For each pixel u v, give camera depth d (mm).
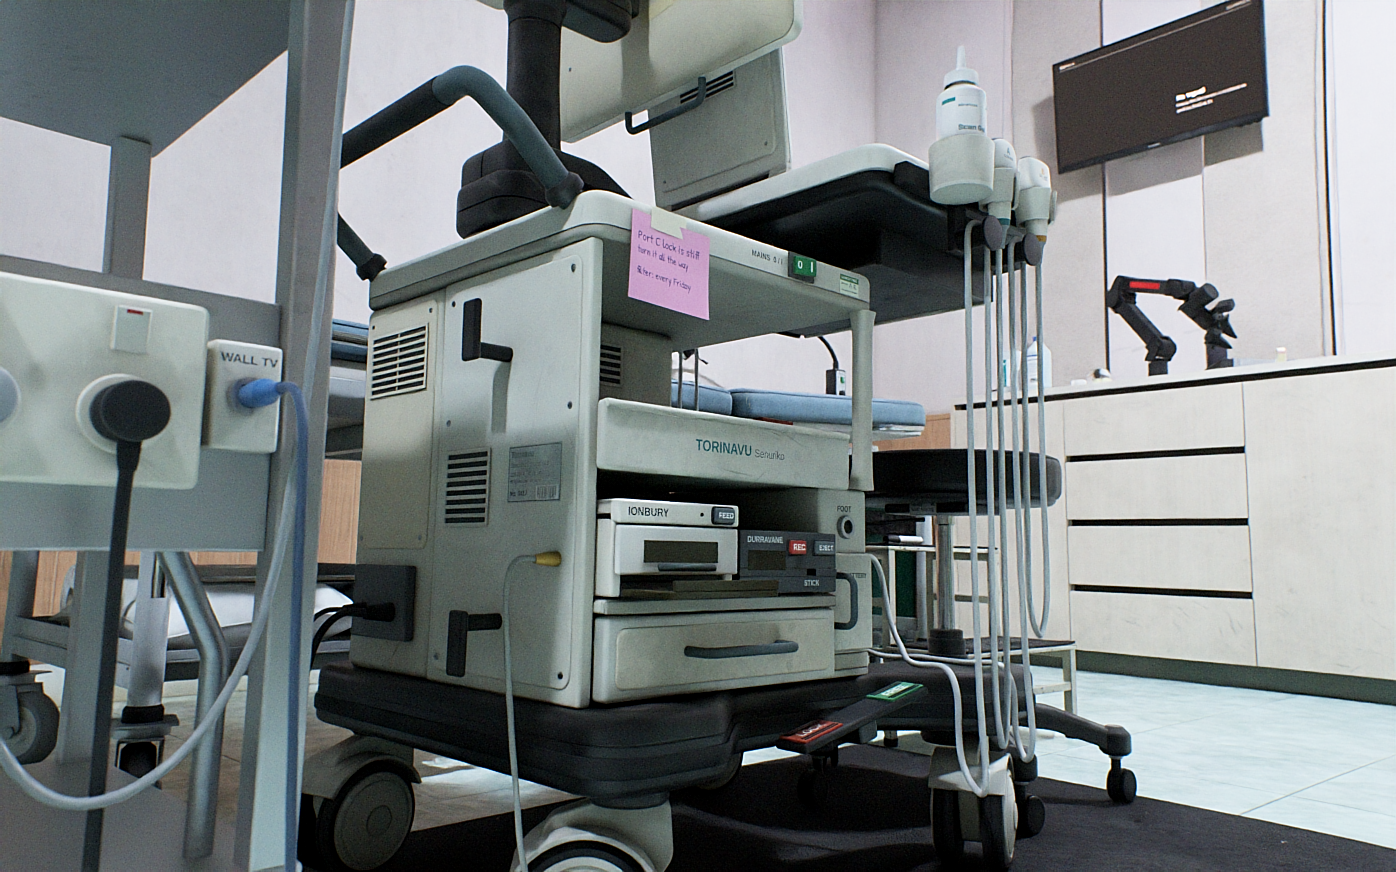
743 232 1324
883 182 1164
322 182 713
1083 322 3982
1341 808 1625
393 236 3068
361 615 1069
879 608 3964
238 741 1978
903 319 1597
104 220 2541
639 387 1280
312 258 704
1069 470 3512
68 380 583
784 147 1275
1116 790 1567
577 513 893
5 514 586
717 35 1199
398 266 1171
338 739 2001
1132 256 3898
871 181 1163
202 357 632
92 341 592
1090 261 3989
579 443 900
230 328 677
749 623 1000
